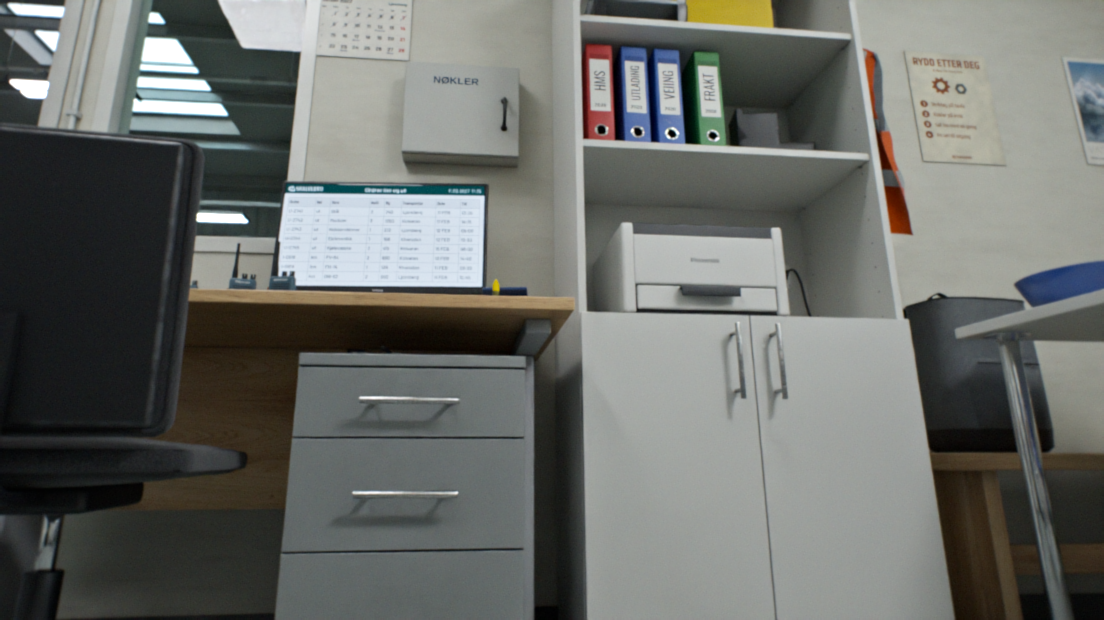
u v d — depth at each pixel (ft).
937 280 6.677
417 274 5.419
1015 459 4.984
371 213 5.585
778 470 4.604
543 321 4.198
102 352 2.811
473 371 3.855
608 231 6.361
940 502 5.456
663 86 5.681
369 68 6.618
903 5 7.559
